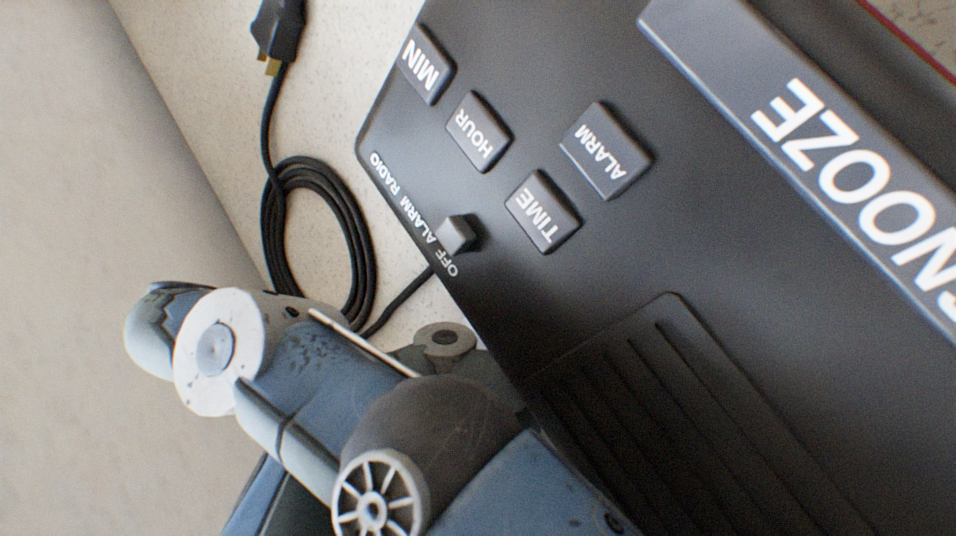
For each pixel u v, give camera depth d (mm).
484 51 95
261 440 81
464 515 59
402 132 116
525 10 87
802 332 71
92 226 296
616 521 64
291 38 224
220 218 362
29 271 260
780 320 72
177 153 372
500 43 92
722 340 78
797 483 76
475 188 105
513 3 88
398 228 218
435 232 109
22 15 354
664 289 83
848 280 65
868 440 68
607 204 86
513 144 96
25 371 234
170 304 105
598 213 87
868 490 70
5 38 333
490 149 97
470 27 96
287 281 294
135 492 234
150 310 104
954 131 56
